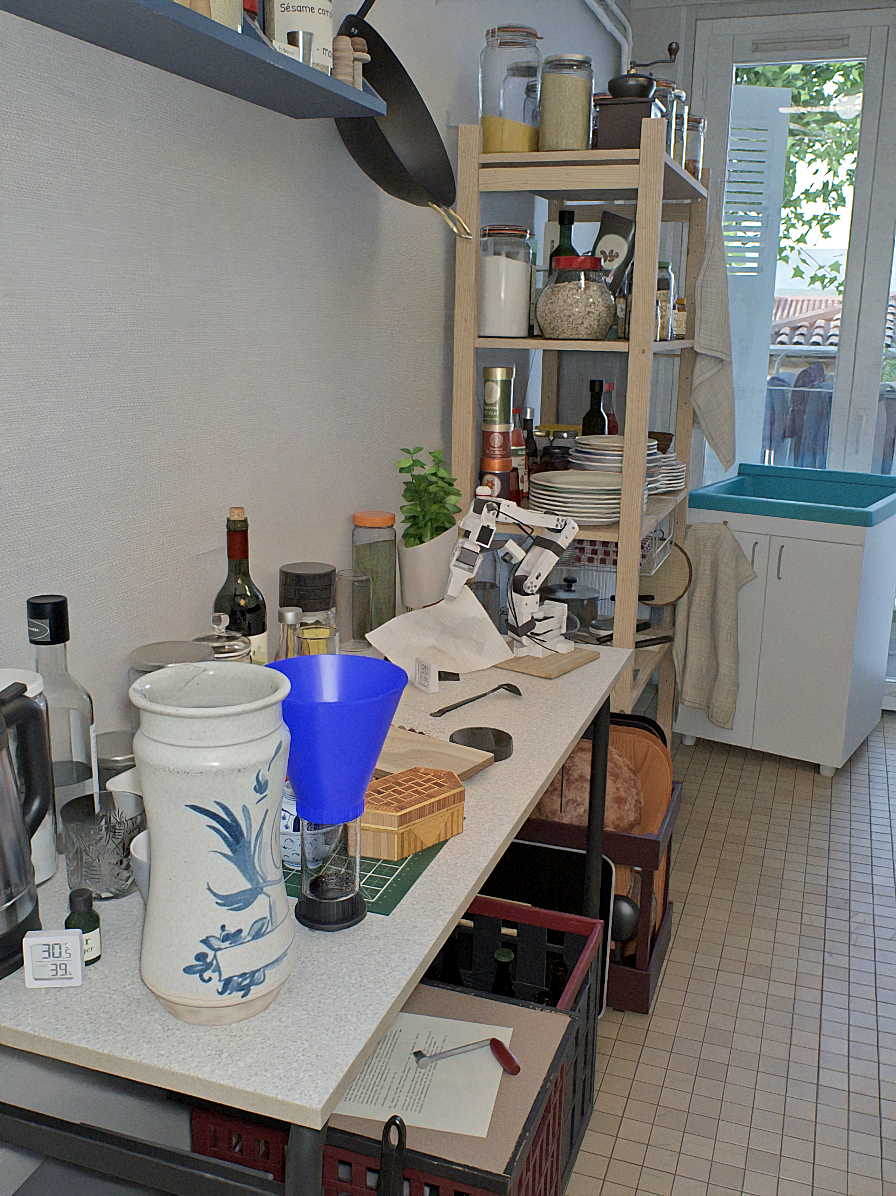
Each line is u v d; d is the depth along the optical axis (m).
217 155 1.511
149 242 1.386
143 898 1.083
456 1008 1.533
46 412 1.237
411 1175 1.285
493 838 1.282
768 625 3.417
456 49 2.322
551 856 2.203
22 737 1.077
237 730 0.874
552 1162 1.520
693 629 3.107
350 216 1.920
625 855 2.158
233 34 1.246
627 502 2.342
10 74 1.137
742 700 3.508
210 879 0.899
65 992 0.977
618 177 2.215
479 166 2.305
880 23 3.563
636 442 2.309
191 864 0.896
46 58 1.184
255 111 1.593
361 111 1.628
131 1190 1.254
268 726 0.896
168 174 1.410
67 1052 0.913
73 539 1.302
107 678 1.390
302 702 0.971
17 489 1.205
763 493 3.845
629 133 2.225
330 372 1.905
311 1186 0.913
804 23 3.633
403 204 2.135
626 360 3.038
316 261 1.816
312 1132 0.913
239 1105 0.865
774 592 3.388
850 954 2.469
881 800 3.274
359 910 1.088
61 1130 0.998
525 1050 1.448
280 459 1.765
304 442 1.838
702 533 3.046
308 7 1.472
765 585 3.399
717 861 2.884
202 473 1.552
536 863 2.215
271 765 0.897
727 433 2.966
